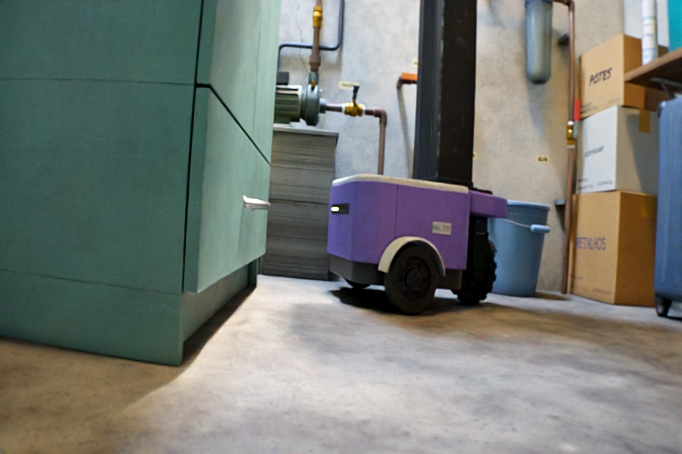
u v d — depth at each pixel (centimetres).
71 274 56.0
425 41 133.9
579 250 181.9
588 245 175.5
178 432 39.0
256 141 102.5
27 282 55.9
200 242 56.7
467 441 42.5
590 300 168.0
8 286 55.9
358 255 112.9
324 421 45.2
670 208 128.4
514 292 163.5
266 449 38.2
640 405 52.8
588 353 80.6
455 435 43.8
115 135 56.0
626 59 157.7
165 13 56.0
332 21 191.6
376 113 174.5
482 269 132.6
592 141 176.5
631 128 158.4
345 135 191.8
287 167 161.6
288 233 161.7
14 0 55.7
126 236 56.1
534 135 192.8
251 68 88.2
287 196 161.7
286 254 161.7
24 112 55.8
